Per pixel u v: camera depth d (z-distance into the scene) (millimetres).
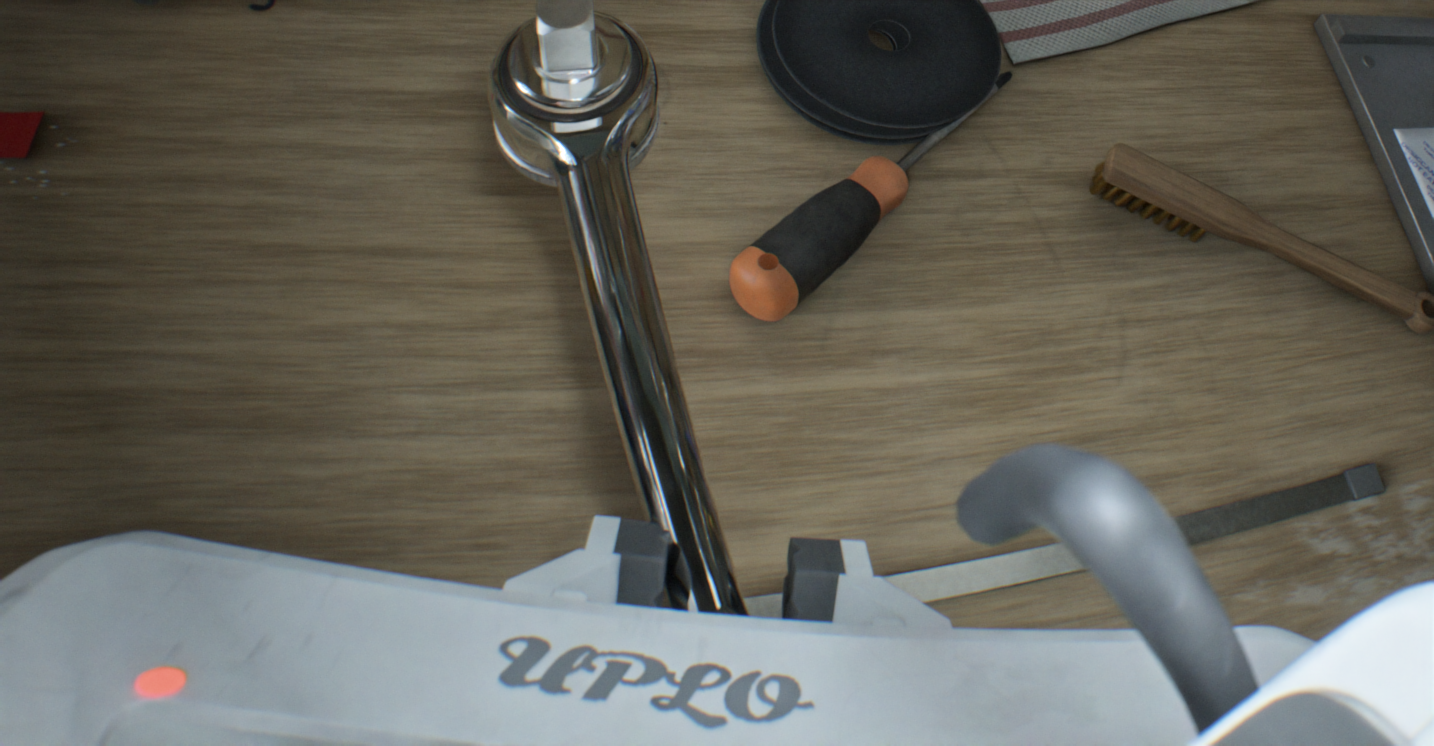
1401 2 763
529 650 129
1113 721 136
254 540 347
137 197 407
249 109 450
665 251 479
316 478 369
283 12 486
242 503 353
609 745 114
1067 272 539
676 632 142
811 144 539
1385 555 489
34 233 381
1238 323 550
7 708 91
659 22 555
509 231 460
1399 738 53
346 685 112
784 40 564
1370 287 571
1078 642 157
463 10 521
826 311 486
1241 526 476
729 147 523
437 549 369
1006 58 614
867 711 131
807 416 453
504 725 113
